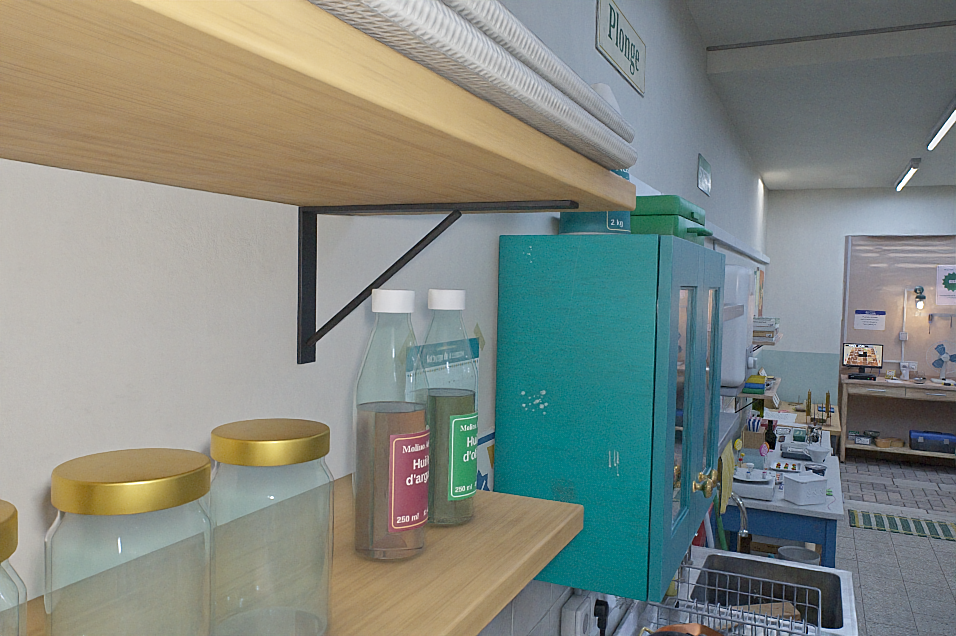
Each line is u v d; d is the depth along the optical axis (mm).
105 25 205
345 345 799
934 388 7626
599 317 1080
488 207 632
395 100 296
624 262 1062
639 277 1054
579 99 455
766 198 6416
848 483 7202
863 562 5127
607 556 1088
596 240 1077
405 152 396
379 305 558
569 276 1096
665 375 1045
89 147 405
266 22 227
